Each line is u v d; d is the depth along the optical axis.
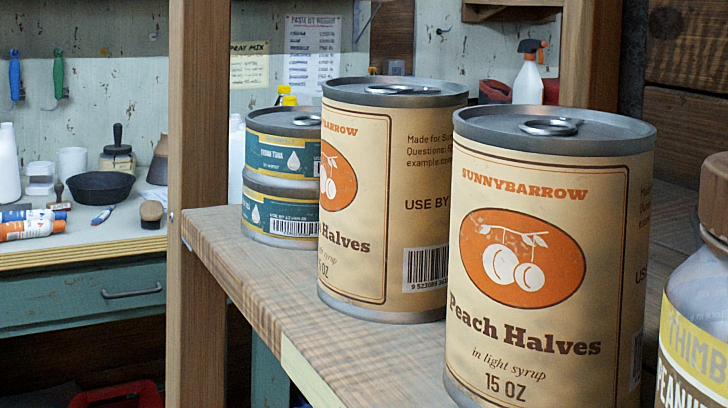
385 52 2.534
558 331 0.266
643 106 0.671
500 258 0.274
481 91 2.567
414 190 0.357
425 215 0.359
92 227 1.680
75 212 1.784
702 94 0.626
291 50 2.377
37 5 2.072
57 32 2.098
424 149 0.357
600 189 0.262
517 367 0.272
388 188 0.357
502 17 2.663
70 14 2.107
